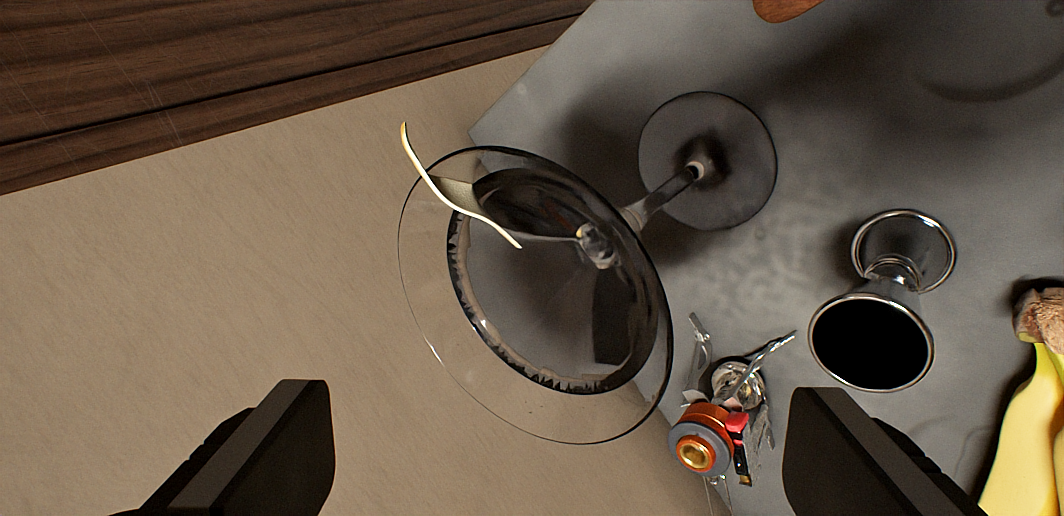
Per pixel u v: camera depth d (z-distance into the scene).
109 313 0.275
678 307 0.405
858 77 0.296
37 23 0.309
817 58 0.302
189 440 0.273
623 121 0.373
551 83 0.390
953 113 0.281
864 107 0.299
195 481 0.080
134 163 0.307
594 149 0.392
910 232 0.298
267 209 0.340
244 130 0.351
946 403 0.334
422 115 0.440
